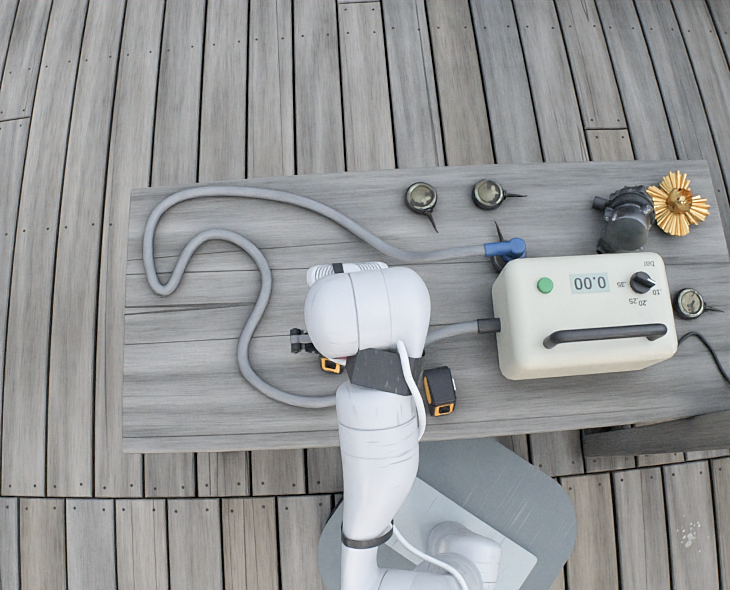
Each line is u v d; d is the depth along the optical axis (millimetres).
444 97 1863
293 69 2071
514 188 1114
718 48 1895
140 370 1052
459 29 1927
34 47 1977
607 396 1015
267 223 1111
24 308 1738
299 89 1886
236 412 1029
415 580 587
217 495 1594
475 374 1033
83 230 1793
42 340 1712
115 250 1773
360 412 525
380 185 1122
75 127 1885
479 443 1316
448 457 1311
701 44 1899
